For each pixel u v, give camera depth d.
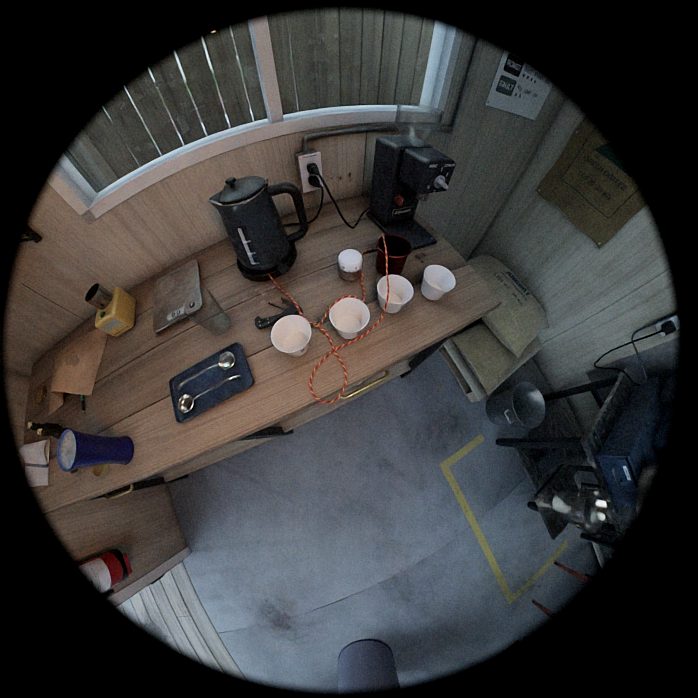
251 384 0.401
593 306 0.799
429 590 0.813
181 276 0.518
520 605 0.684
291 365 0.429
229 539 0.943
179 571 0.823
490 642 0.599
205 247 0.590
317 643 0.684
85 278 0.408
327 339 0.451
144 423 0.375
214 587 0.806
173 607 0.706
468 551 0.892
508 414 0.994
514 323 0.927
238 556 0.904
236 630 0.692
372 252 0.553
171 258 0.551
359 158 0.554
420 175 0.369
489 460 1.104
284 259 0.507
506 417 0.972
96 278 0.433
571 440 0.624
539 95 0.409
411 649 0.646
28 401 0.373
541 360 1.280
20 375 0.412
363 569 0.889
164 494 0.976
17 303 0.285
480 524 0.953
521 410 1.103
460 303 0.487
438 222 1.011
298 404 0.398
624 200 0.444
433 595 0.797
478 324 1.196
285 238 0.480
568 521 0.510
